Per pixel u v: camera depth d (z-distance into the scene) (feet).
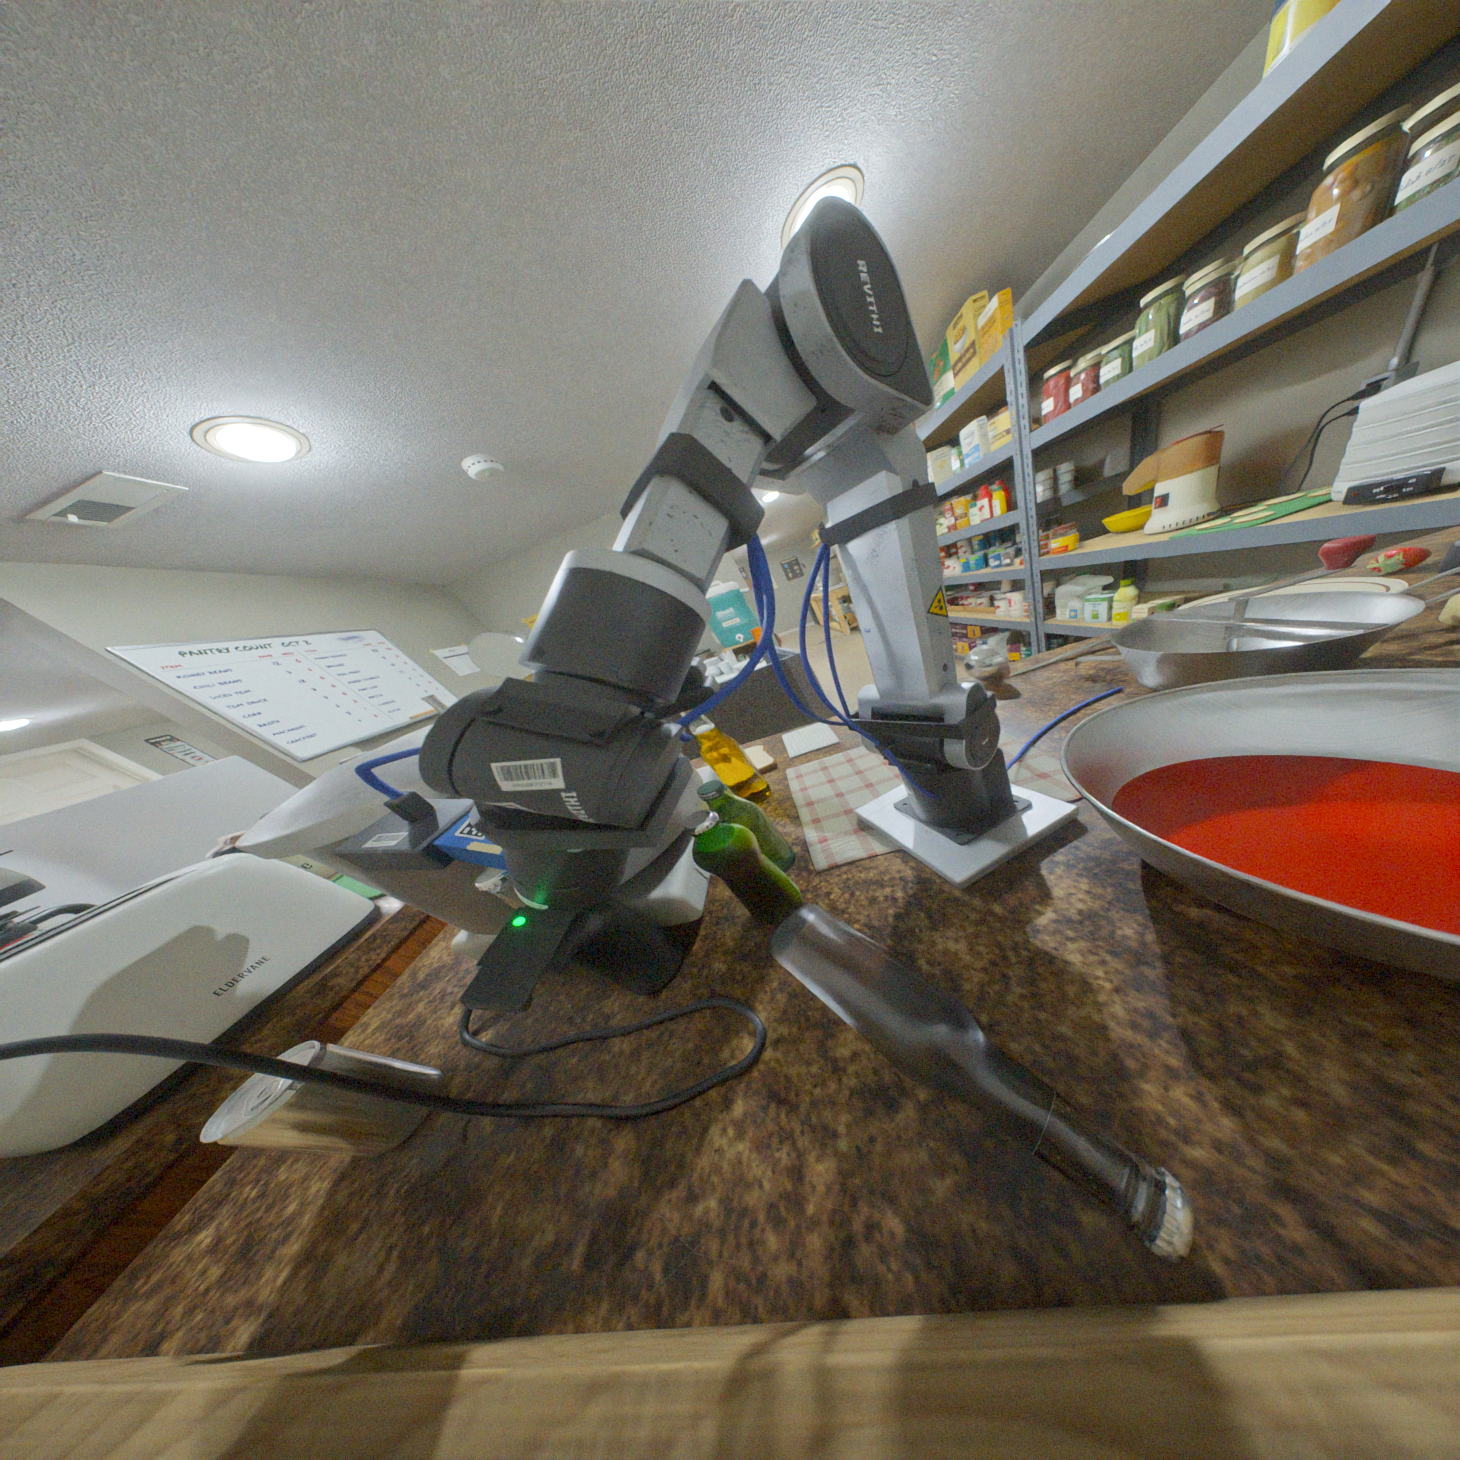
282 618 4.929
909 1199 0.526
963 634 8.951
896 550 0.678
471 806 0.610
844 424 0.600
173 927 1.132
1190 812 0.820
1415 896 0.567
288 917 1.343
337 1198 0.774
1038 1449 0.261
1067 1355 0.286
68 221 1.619
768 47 1.864
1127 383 3.204
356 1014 1.376
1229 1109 0.505
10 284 1.734
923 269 3.801
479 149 1.850
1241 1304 0.364
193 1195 0.968
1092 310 3.805
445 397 3.232
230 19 1.320
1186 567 4.806
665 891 1.044
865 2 1.832
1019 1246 0.464
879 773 1.559
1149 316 2.932
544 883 0.529
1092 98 2.702
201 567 4.341
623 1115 0.724
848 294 0.411
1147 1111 0.527
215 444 2.877
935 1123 0.585
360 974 1.400
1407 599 1.070
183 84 1.407
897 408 0.519
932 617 0.750
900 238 3.314
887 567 0.710
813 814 1.444
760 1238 0.539
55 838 4.495
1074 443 5.329
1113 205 3.774
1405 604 1.065
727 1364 0.330
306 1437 0.369
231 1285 0.699
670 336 3.468
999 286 4.565
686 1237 0.563
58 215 1.595
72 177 1.517
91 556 3.563
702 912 1.108
